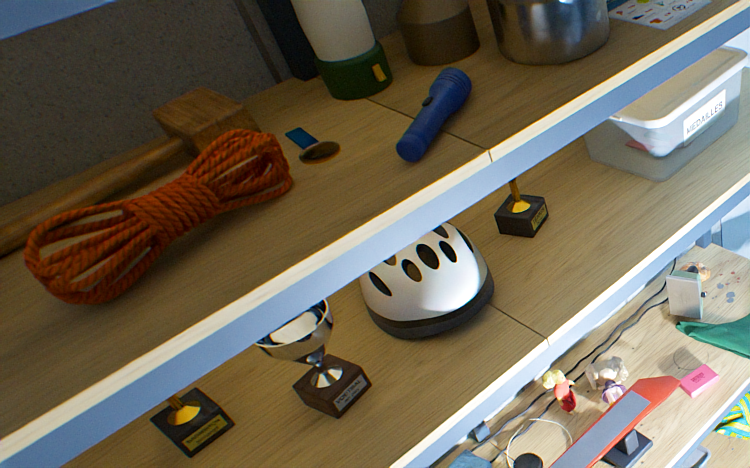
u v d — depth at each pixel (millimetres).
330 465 927
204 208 731
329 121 929
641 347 1854
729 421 2149
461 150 836
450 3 994
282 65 1035
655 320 1923
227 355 689
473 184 837
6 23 475
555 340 1077
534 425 1701
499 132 859
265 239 741
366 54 945
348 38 920
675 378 1698
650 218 1255
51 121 858
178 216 711
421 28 987
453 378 1019
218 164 738
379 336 1101
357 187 799
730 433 2118
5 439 571
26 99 832
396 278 1025
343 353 1082
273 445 962
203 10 932
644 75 993
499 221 1243
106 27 862
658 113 1239
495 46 1056
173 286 697
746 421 2130
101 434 629
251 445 966
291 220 763
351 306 1162
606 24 1008
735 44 1946
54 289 644
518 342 1060
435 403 988
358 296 1179
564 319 1086
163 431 942
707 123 1361
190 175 729
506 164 864
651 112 1237
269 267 704
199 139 830
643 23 1060
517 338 1066
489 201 1349
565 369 1825
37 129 851
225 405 1027
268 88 1033
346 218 754
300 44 1007
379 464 920
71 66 852
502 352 1048
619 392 1700
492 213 1318
